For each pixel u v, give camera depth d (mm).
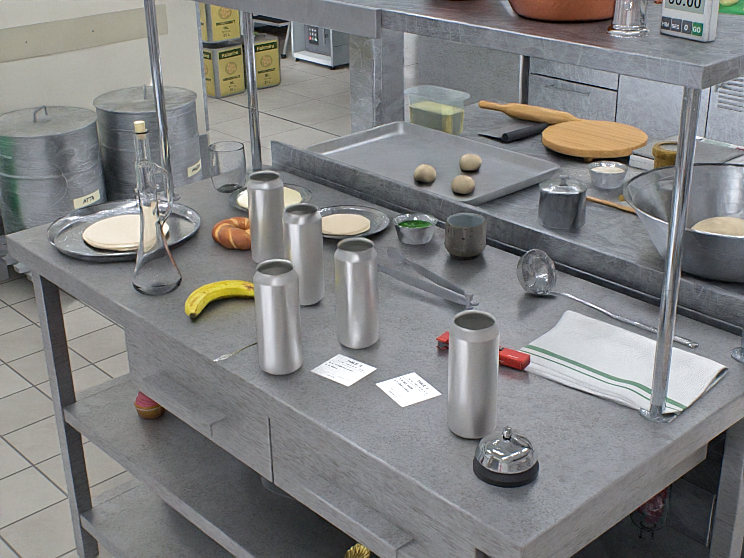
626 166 2335
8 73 3893
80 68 4082
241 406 1631
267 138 5617
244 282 1839
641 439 1418
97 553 2457
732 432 1665
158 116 2225
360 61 5246
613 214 2176
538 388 1544
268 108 6163
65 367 2247
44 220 3686
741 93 4124
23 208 3674
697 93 1276
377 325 1663
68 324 3652
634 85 4474
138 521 2357
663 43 1340
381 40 5184
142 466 2062
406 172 2434
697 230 1771
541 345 1647
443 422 1464
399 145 2624
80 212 2199
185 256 2015
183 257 2011
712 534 1755
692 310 1768
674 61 1257
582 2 1435
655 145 2210
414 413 1487
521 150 2579
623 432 1434
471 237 1945
